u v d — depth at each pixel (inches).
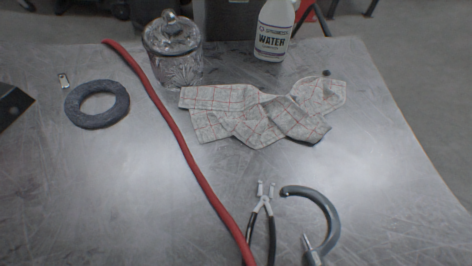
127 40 87.38
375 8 99.46
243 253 19.07
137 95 28.23
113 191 22.45
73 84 28.82
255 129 24.39
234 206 21.94
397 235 21.12
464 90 77.89
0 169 23.41
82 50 31.72
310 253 19.44
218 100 27.72
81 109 27.04
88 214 21.40
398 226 21.49
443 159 65.98
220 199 22.24
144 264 19.54
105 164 23.79
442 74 81.36
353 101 28.44
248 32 33.55
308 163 24.29
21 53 30.98
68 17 92.47
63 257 19.78
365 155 24.89
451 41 88.91
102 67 30.32
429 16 96.06
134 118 26.59
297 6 39.65
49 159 23.95
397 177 23.77
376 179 23.61
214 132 25.51
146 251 20.00
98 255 19.83
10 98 25.78
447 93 77.37
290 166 24.07
